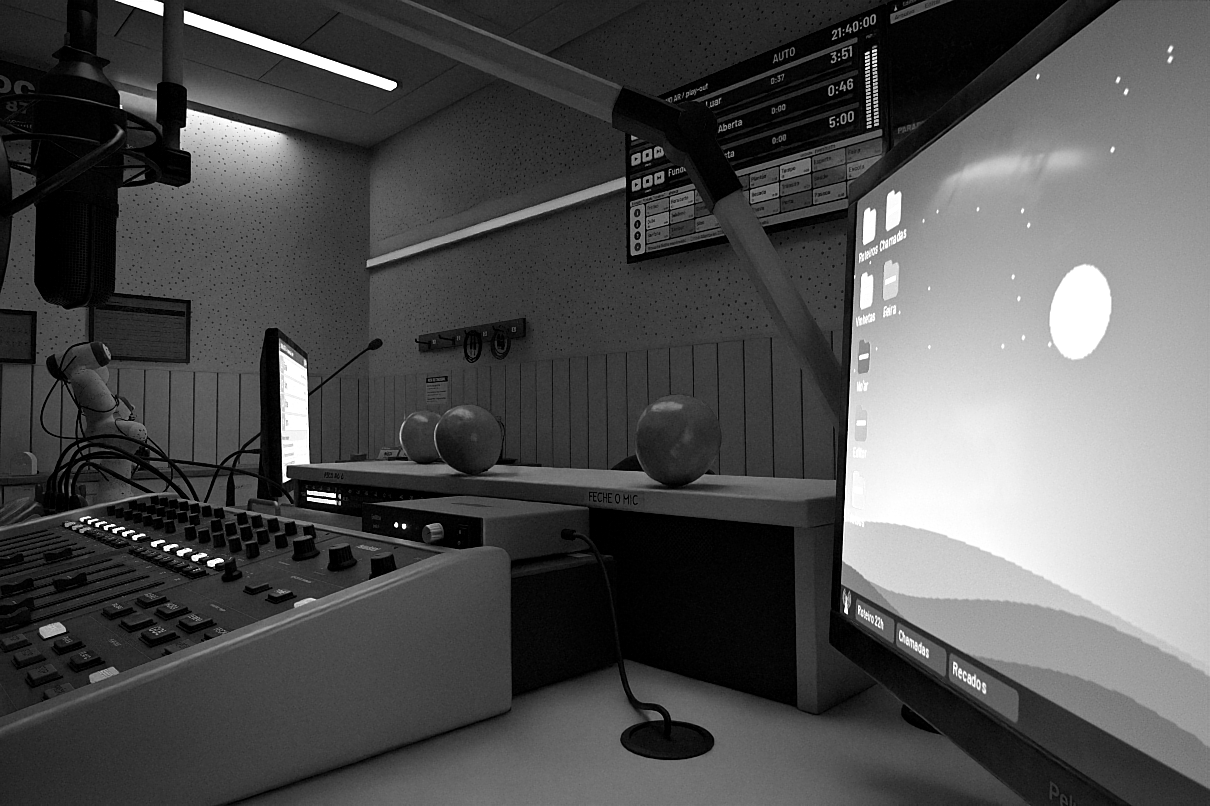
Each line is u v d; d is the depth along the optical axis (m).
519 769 0.502
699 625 0.676
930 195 0.406
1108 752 0.253
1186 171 0.236
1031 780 0.290
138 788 0.419
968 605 0.345
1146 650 0.240
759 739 0.546
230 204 4.224
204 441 4.082
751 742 0.541
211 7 3.179
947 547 0.366
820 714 0.592
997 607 0.322
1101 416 0.267
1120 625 0.252
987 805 0.447
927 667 0.378
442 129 4.255
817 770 0.496
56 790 0.394
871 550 0.454
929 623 0.379
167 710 0.431
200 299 4.098
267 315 4.343
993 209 0.344
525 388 3.684
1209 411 0.222
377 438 4.667
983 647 0.331
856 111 2.432
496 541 0.654
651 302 3.135
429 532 0.672
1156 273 0.245
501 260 3.847
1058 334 0.293
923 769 0.495
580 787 0.476
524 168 3.737
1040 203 0.309
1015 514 0.314
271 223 4.380
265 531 0.773
